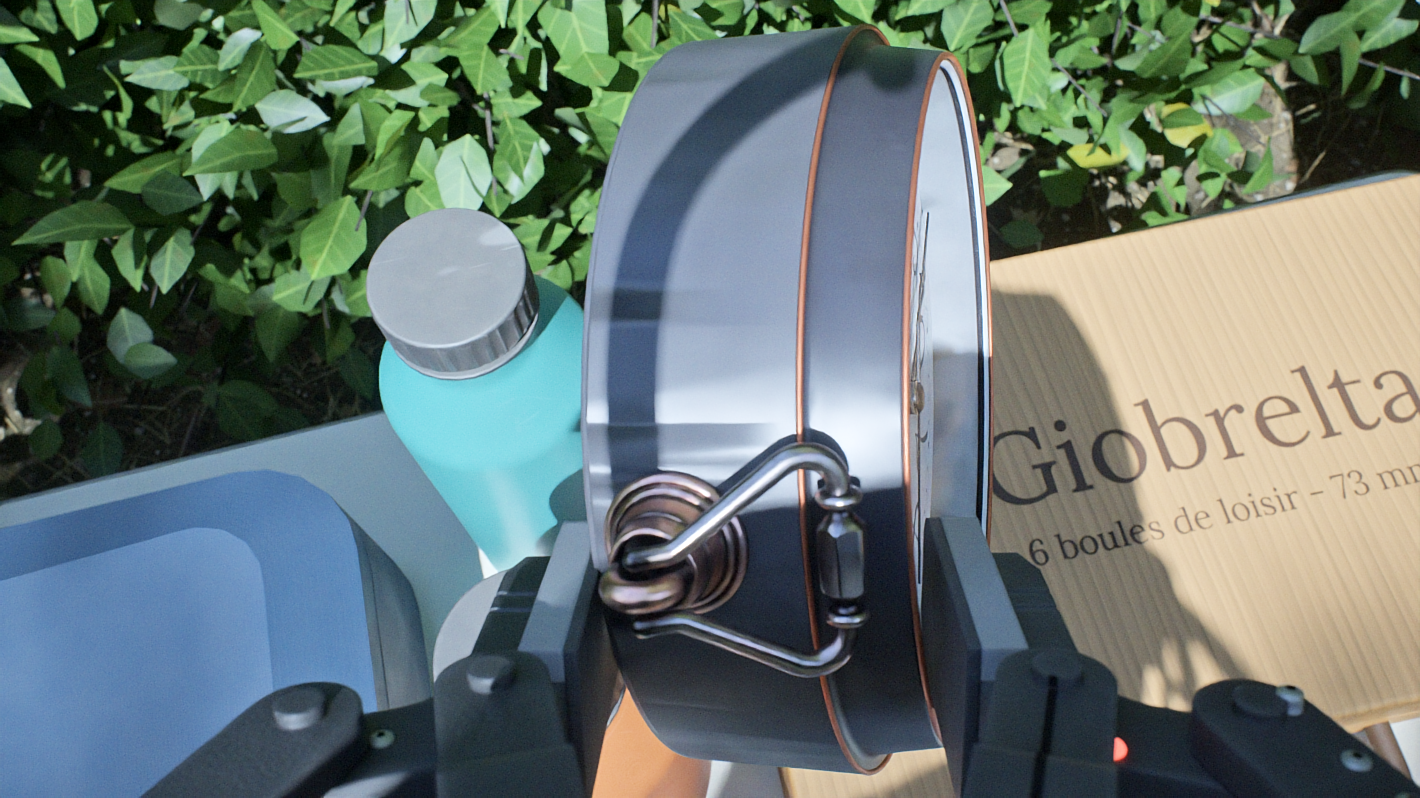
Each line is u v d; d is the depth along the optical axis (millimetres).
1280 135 1458
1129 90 1189
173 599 405
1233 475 434
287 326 1007
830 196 150
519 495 404
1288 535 424
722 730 167
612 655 166
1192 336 457
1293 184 1426
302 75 699
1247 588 417
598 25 743
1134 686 405
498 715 122
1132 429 443
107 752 385
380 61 790
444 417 372
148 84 846
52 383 916
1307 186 1414
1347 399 443
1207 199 1426
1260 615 413
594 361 150
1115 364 454
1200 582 418
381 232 842
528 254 1037
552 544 455
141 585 407
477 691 126
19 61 808
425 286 342
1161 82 1207
